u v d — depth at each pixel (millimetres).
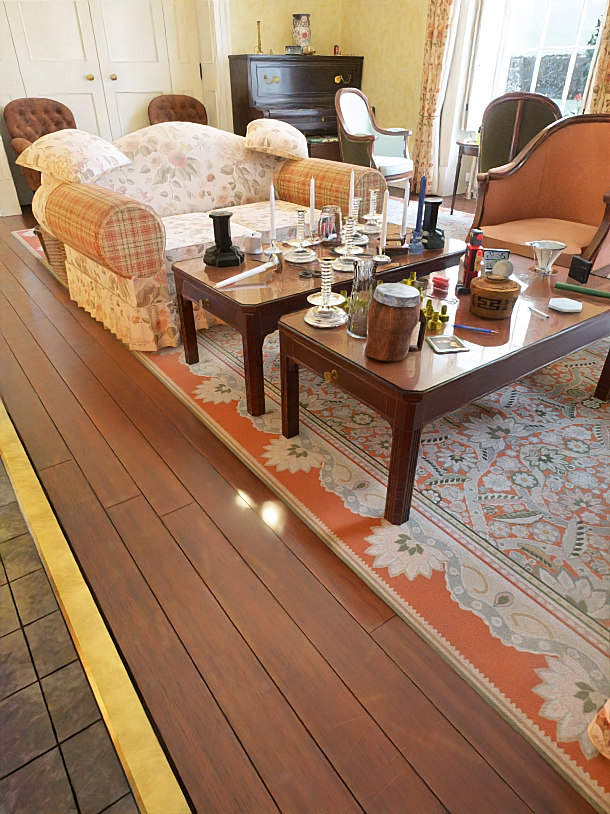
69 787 933
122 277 2300
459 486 1626
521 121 3456
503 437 1845
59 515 1532
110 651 1073
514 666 1131
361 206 2852
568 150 2755
